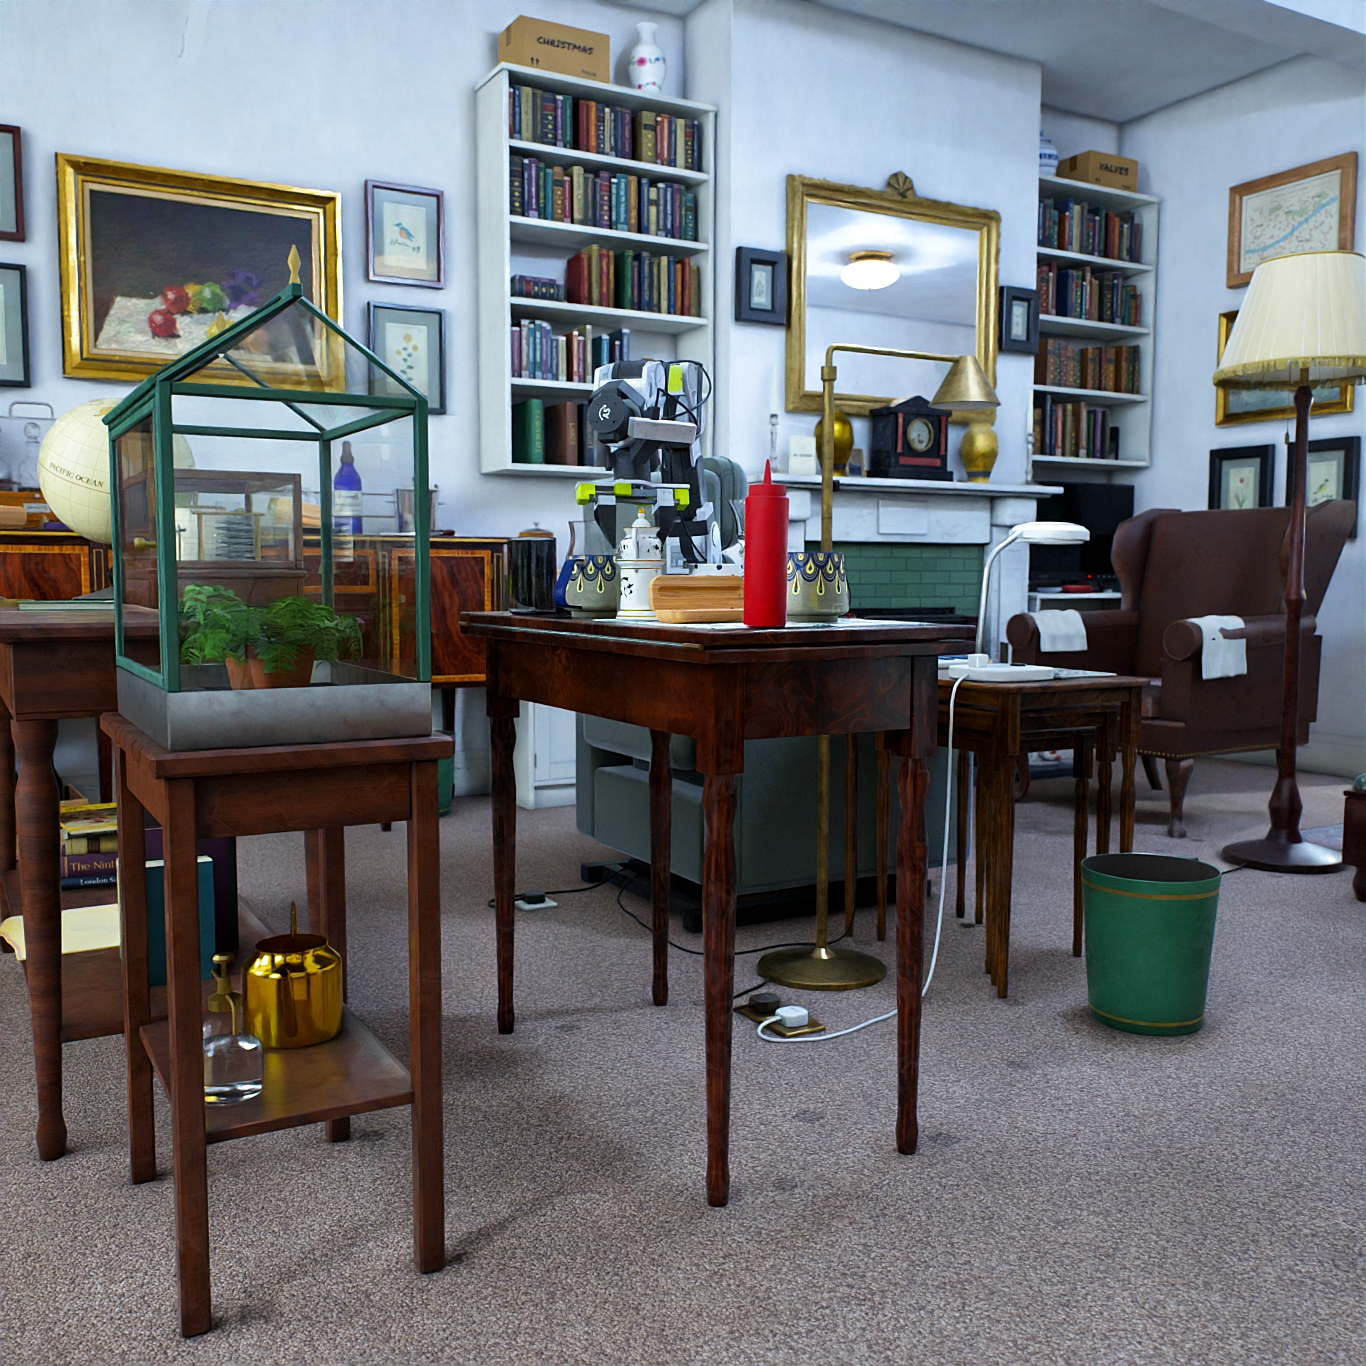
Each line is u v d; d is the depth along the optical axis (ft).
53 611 7.145
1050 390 18.735
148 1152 5.694
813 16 15.904
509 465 14.763
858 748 9.809
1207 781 16.827
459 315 15.193
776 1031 7.572
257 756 4.459
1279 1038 7.522
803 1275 4.970
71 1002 6.305
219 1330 4.599
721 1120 5.464
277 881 11.254
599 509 6.045
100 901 8.231
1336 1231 5.315
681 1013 7.918
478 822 13.928
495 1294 4.833
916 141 16.811
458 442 15.306
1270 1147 6.092
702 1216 5.423
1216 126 18.629
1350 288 11.179
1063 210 18.882
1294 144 17.589
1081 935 9.095
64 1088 6.743
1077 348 20.034
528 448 15.075
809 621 5.828
